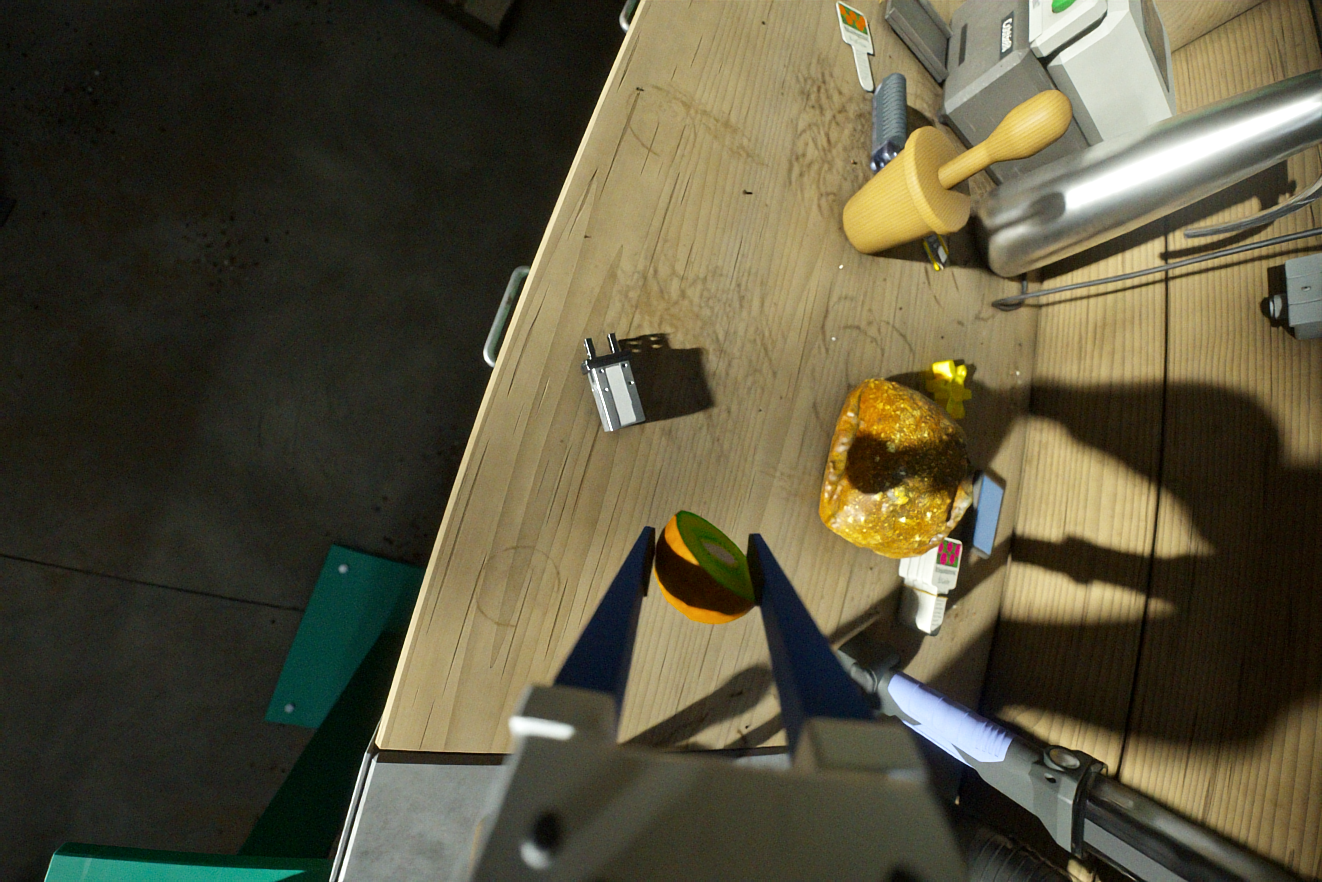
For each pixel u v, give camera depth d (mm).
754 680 308
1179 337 391
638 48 265
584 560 250
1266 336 327
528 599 235
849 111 362
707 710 289
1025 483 504
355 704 641
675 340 277
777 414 316
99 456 685
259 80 786
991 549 474
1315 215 307
